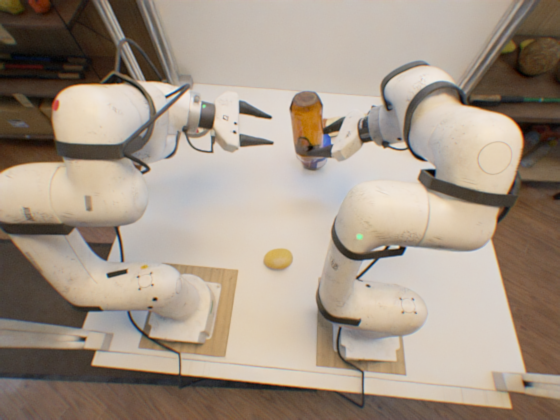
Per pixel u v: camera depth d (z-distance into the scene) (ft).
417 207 1.046
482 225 1.032
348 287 1.313
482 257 2.577
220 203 2.790
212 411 4.450
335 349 2.188
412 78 1.306
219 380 4.625
